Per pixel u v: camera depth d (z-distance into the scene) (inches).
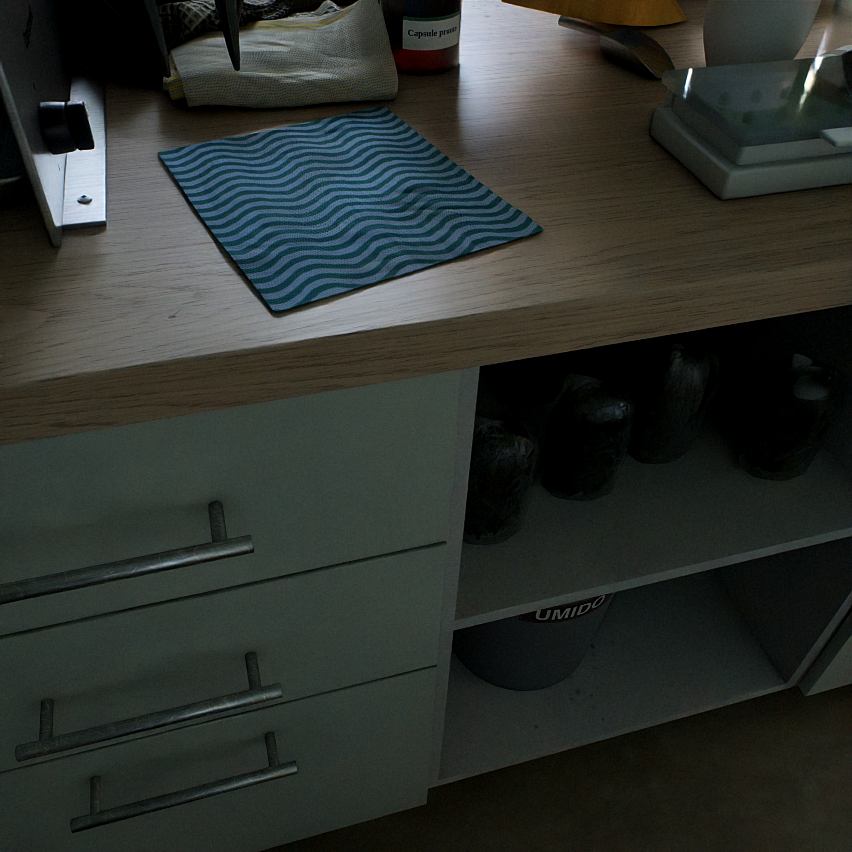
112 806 31.01
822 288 20.62
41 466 18.62
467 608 31.40
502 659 41.40
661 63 28.71
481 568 32.78
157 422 18.67
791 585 42.66
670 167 23.50
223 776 31.85
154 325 17.54
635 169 23.35
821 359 37.55
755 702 48.72
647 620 47.26
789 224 21.32
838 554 38.74
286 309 17.98
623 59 28.66
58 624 22.84
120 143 23.73
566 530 34.29
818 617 40.99
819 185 22.66
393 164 23.09
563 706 43.30
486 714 42.87
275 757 29.70
